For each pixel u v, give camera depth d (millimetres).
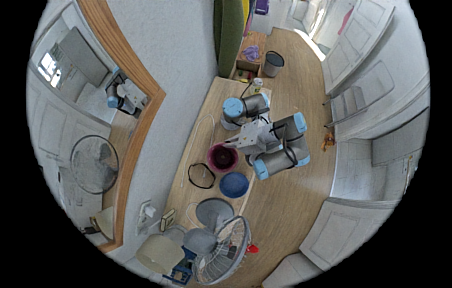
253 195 1023
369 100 736
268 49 2299
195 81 566
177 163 537
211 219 306
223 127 648
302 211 791
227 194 424
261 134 351
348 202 409
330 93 1723
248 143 356
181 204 406
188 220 351
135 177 228
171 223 298
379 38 420
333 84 1511
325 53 2400
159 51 276
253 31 1883
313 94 1726
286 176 1117
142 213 203
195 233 163
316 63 2148
